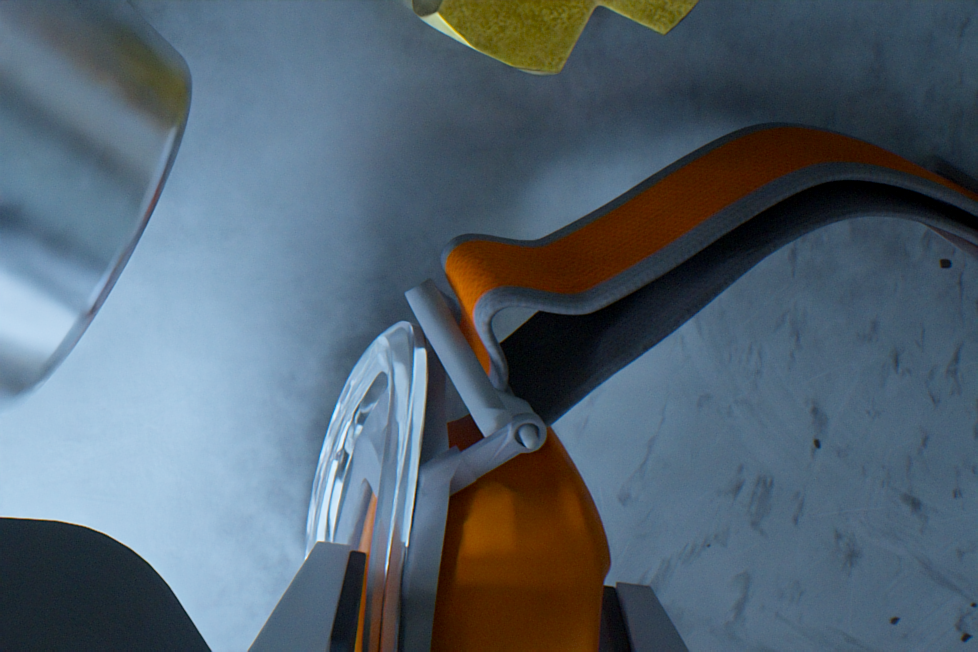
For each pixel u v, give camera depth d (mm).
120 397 246
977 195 226
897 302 239
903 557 249
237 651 255
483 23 214
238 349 243
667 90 233
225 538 251
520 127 235
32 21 184
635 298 206
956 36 230
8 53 181
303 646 179
